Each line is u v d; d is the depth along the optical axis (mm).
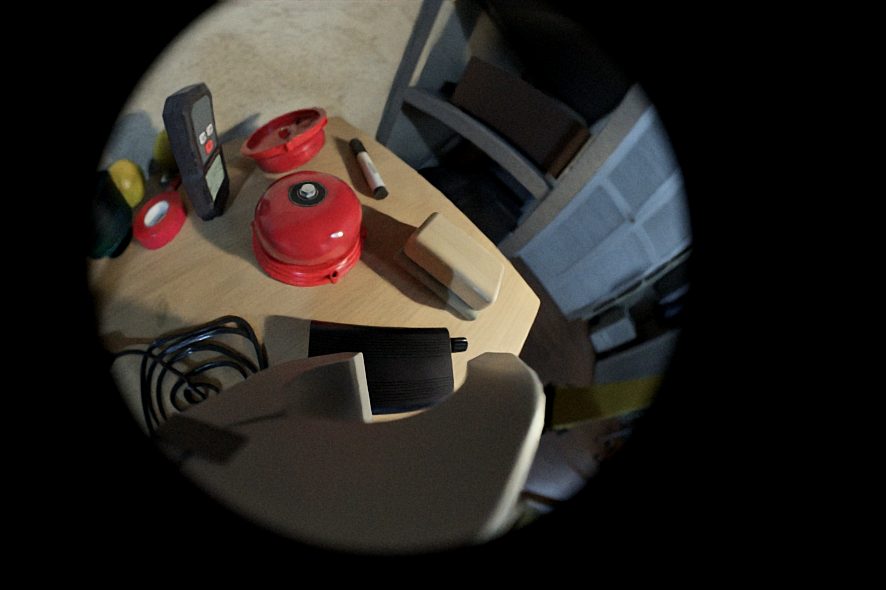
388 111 452
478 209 626
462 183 690
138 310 90
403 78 369
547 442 734
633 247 769
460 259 180
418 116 567
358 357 103
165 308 107
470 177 746
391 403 120
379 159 310
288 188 154
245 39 138
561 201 272
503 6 212
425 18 237
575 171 228
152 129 128
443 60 402
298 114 228
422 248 181
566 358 1180
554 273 1414
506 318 212
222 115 214
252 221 175
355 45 259
